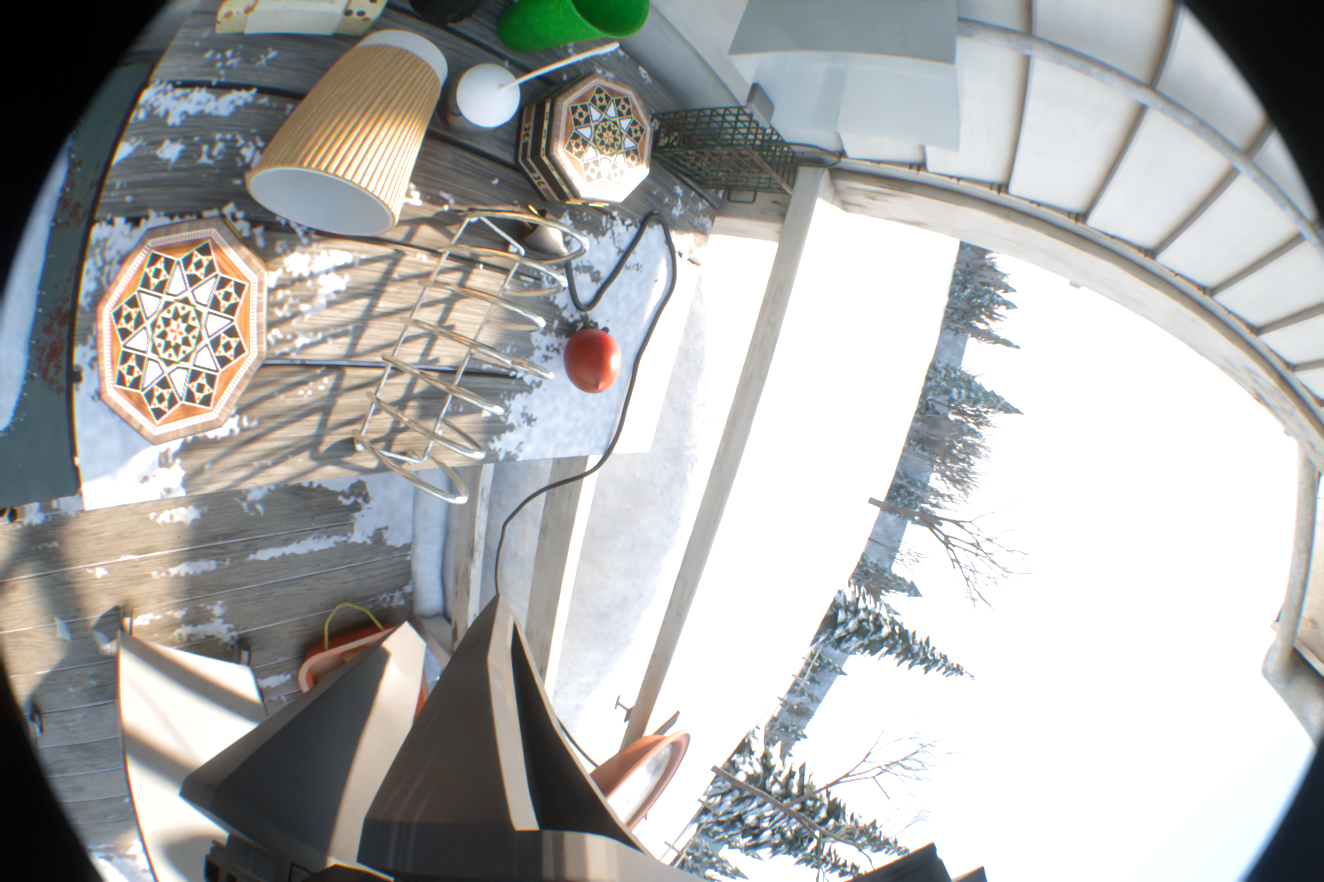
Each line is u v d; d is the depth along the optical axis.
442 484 1.137
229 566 0.656
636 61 0.320
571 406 0.463
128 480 0.112
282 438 0.219
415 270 0.261
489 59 0.205
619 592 1.206
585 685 1.338
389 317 0.260
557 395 0.440
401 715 0.086
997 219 0.363
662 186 0.427
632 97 0.280
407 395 0.299
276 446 0.217
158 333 0.095
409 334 0.280
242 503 0.667
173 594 0.507
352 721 0.070
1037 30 0.092
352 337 0.242
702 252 0.541
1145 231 0.205
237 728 0.478
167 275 0.087
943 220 0.439
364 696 0.077
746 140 0.317
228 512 0.636
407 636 0.101
